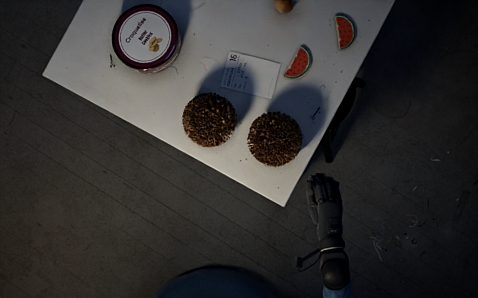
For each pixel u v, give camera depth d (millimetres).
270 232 2974
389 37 2919
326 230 1933
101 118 3062
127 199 3046
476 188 2873
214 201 3002
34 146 3096
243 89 2249
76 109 3075
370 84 2928
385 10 2199
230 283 2821
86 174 3068
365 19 2206
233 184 2993
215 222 3001
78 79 2314
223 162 2257
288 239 2965
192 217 3013
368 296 2924
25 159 3101
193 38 2271
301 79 2229
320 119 2222
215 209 3002
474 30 2876
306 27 2228
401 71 2913
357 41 2209
